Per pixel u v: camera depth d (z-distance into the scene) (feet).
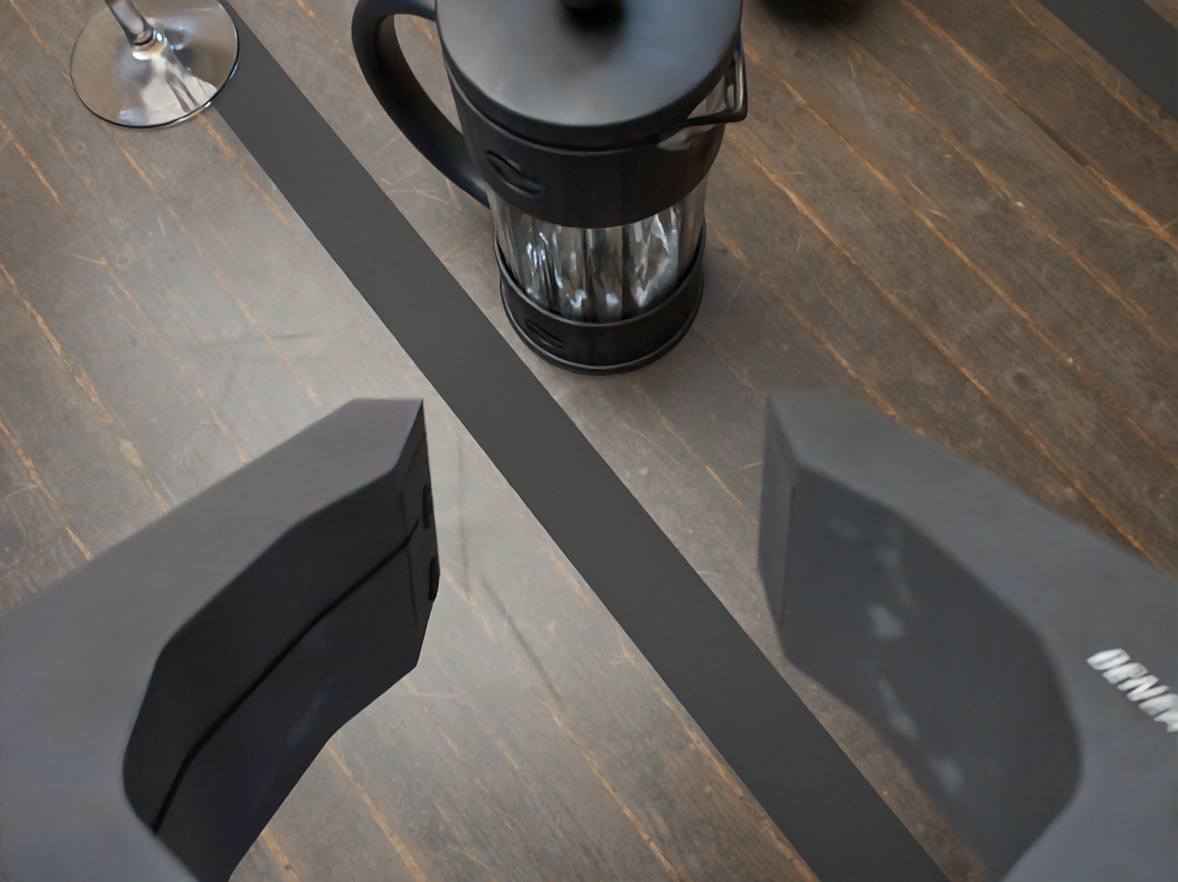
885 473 0.316
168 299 1.231
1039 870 0.171
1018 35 1.306
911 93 1.285
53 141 1.305
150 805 0.216
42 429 1.185
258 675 0.281
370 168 1.277
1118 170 1.242
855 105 1.282
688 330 1.197
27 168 1.294
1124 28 1.303
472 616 1.103
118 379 1.201
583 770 1.051
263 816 0.291
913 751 0.303
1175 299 1.188
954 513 0.290
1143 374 1.162
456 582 1.115
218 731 0.264
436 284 1.225
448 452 1.161
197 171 1.284
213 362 1.204
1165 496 1.118
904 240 1.223
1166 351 1.169
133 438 1.178
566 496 1.140
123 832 0.183
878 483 0.309
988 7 1.320
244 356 1.205
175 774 0.238
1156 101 1.269
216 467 1.164
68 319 1.227
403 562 0.342
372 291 1.225
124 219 1.267
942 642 0.279
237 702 0.271
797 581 0.343
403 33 1.338
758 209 1.242
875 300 1.200
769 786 1.040
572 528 1.128
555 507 1.136
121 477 1.164
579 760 1.054
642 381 1.179
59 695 0.220
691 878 1.017
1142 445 1.137
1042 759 0.228
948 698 0.280
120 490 1.160
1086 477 1.128
